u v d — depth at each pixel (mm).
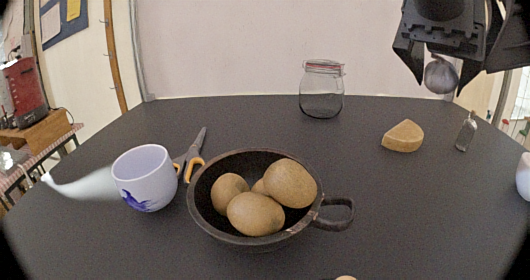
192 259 162
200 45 627
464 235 133
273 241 127
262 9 588
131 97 893
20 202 148
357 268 145
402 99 638
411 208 201
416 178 252
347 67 649
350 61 641
